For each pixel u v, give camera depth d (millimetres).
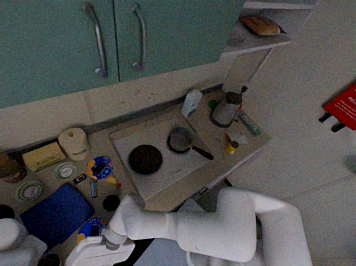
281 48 1002
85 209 700
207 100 1350
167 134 1047
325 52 852
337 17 776
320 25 831
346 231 1079
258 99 1239
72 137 751
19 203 688
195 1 398
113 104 894
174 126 1098
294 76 1000
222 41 566
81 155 816
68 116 786
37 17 263
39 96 356
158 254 754
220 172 988
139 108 1046
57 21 281
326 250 1238
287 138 1170
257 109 1275
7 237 416
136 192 816
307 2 802
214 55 599
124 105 948
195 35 478
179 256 768
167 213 523
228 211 345
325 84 898
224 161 1040
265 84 1157
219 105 1136
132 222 432
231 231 318
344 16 758
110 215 735
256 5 576
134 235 420
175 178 890
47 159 754
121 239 491
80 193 759
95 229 665
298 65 965
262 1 590
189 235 356
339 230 1112
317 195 1145
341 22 772
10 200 687
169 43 447
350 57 789
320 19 824
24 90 331
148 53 432
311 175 1129
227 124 1199
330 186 1059
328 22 805
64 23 288
